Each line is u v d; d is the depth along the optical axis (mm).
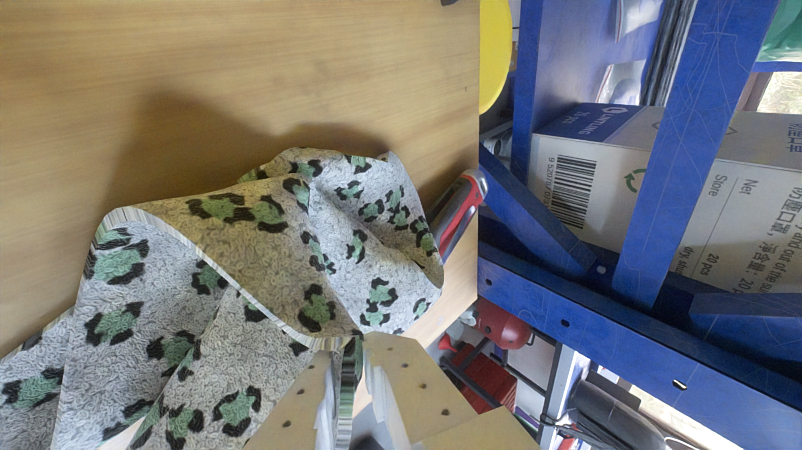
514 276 268
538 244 269
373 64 152
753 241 208
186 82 105
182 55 102
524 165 308
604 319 220
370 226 175
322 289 102
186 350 119
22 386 96
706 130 160
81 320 95
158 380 112
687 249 238
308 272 99
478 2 190
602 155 254
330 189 145
